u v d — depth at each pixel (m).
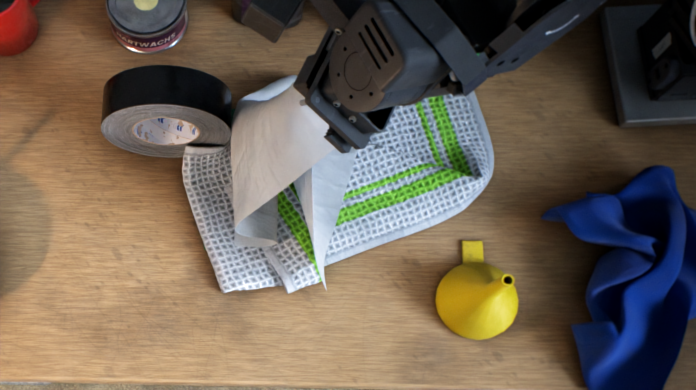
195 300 0.927
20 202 0.964
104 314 0.928
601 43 0.981
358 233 0.925
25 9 0.951
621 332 0.846
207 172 0.945
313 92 0.622
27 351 0.921
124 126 0.887
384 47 0.508
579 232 0.876
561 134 0.956
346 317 0.915
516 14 0.492
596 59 0.977
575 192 0.939
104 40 1.010
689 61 0.886
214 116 0.850
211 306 0.925
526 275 0.918
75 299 0.933
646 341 0.873
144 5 0.969
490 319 0.874
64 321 0.928
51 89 0.997
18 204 0.963
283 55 0.995
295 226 0.919
